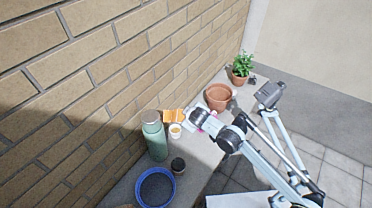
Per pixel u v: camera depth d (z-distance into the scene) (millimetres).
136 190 842
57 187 594
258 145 1759
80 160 625
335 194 1477
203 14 872
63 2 392
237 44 1518
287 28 1307
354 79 1267
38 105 437
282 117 1823
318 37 1234
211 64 1233
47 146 503
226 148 463
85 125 579
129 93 684
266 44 1463
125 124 746
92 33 470
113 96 628
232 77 1262
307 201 446
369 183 1531
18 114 410
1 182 444
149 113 737
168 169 922
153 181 881
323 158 1671
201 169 921
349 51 1185
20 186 488
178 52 836
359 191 1490
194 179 890
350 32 1124
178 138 1035
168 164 939
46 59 409
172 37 750
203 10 858
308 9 1171
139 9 559
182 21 760
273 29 1364
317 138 1741
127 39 568
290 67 1468
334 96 1413
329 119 1553
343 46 1187
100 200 839
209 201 879
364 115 1375
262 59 1561
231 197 889
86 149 626
